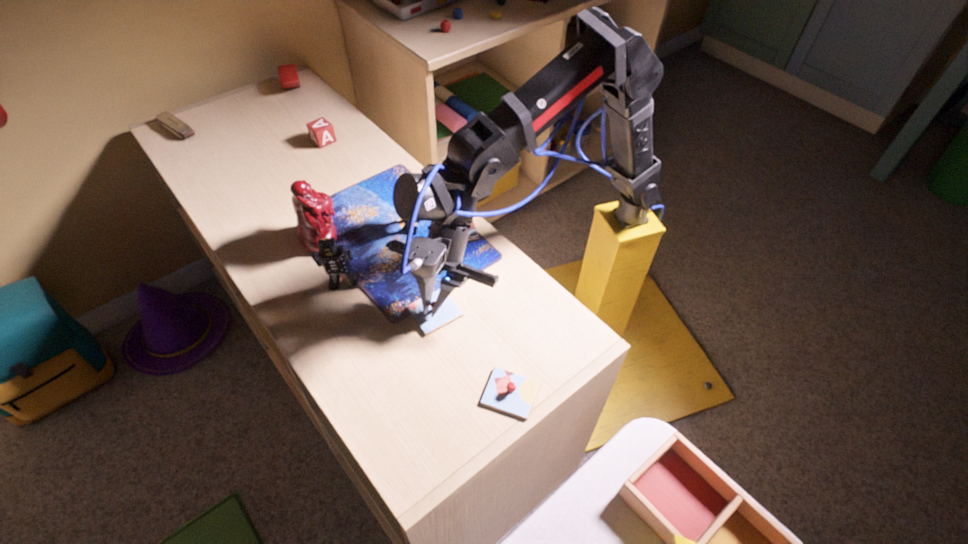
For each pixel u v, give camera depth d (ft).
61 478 3.792
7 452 3.898
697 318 4.855
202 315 4.576
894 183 6.168
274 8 3.927
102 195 3.942
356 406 2.401
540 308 2.781
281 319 2.689
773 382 4.457
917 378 4.522
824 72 6.732
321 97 3.960
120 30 3.397
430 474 2.218
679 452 2.375
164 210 4.326
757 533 2.192
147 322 4.215
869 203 5.933
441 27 3.760
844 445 4.123
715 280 5.150
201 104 3.857
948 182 5.875
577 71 2.197
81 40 3.299
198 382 4.300
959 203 5.920
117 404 4.160
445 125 4.579
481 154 2.181
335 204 3.221
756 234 5.568
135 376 4.318
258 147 3.562
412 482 2.195
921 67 5.985
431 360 2.564
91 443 3.959
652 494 2.280
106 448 3.938
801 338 4.748
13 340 3.499
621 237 3.365
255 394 4.248
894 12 5.905
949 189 5.895
